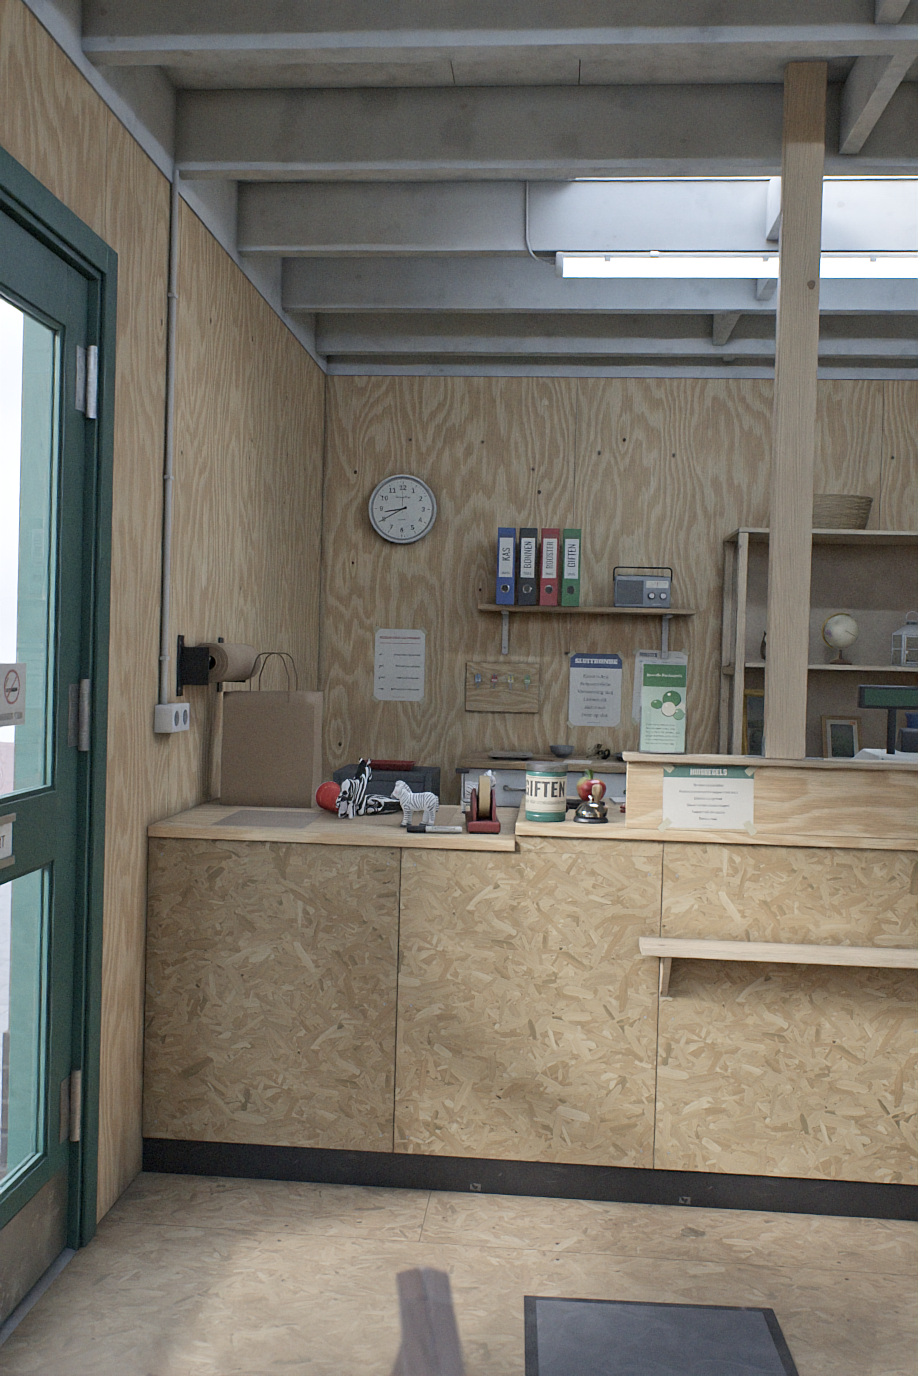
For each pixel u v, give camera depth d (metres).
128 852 2.829
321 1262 2.566
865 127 2.719
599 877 2.871
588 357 4.917
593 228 3.498
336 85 2.950
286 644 4.426
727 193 3.465
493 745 4.980
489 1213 2.812
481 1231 2.723
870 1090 2.827
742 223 3.463
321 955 2.929
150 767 2.966
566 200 3.503
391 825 3.070
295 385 4.451
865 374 4.827
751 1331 2.334
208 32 2.387
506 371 4.945
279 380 4.198
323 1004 2.931
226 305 3.515
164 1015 2.964
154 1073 2.968
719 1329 2.338
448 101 2.939
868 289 4.010
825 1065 2.834
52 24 2.272
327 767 5.038
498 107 2.929
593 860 2.872
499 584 4.717
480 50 2.364
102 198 2.556
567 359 4.924
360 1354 2.234
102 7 2.404
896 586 4.820
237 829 2.932
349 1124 2.930
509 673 4.957
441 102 2.940
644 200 3.485
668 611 4.695
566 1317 2.365
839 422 4.844
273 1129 2.946
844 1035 2.830
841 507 4.537
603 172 2.939
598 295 4.083
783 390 2.785
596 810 2.916
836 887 2.826
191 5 2.389
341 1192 2.900
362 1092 2.926
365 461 5.005
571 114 2.915
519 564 4.710
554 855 2.879
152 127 2.832
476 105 2.933
